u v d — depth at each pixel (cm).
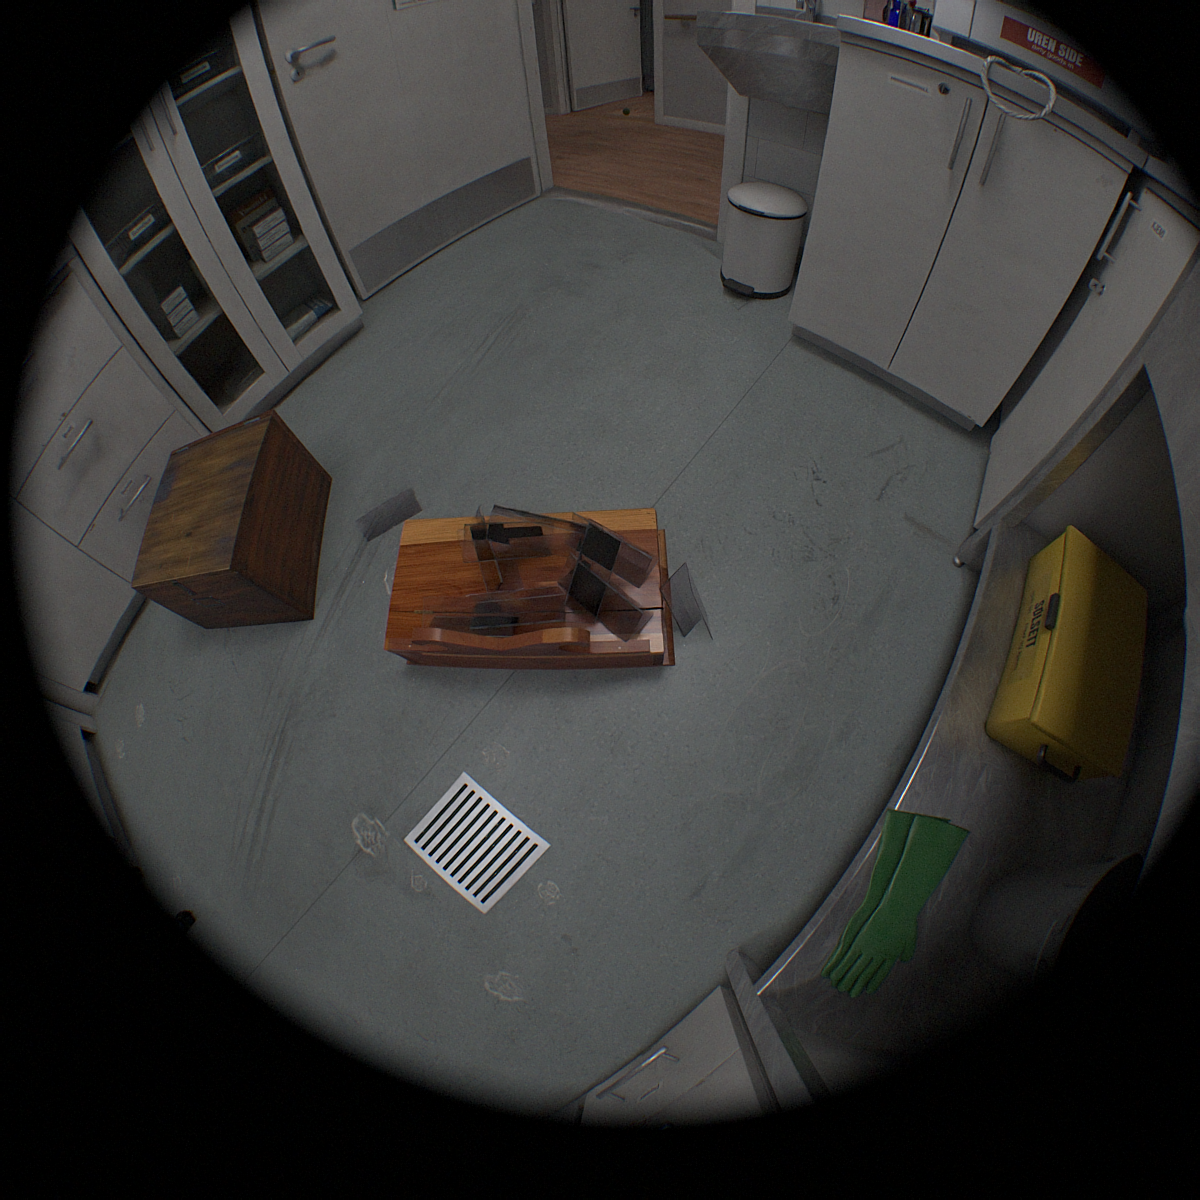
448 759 68.8
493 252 154.7
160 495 66.7
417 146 119.6
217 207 64.0
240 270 80.9
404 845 59.1
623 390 112.5
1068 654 43.1
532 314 130.8
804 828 61.5
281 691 72.8
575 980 46.5
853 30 45.4
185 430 77.3
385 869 55.9
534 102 147.2
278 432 78.7
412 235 143.6
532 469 100.7
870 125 61.7
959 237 67.8
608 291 135.8
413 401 113.7
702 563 88.4
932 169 60.9
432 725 72.0
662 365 116.9
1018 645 53.8
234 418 101.6
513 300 135.5
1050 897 23.7
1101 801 37.9
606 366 117.2
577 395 112.0
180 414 74.7
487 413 110.0
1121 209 35.0
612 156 215.3
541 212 172.8
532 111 149.2
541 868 59.0
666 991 45.2
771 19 57.2
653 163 206.0
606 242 153.9
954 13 38.1
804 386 112.7
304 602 79.7
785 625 81.3
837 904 39.8
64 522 46.7
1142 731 42.7
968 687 54.2
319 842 56.6
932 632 78.4
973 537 78.8
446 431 107.5
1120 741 34.2
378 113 98.3
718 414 107.8
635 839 62.1
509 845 61.0
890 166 66.3
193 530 61.8
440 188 140.0
